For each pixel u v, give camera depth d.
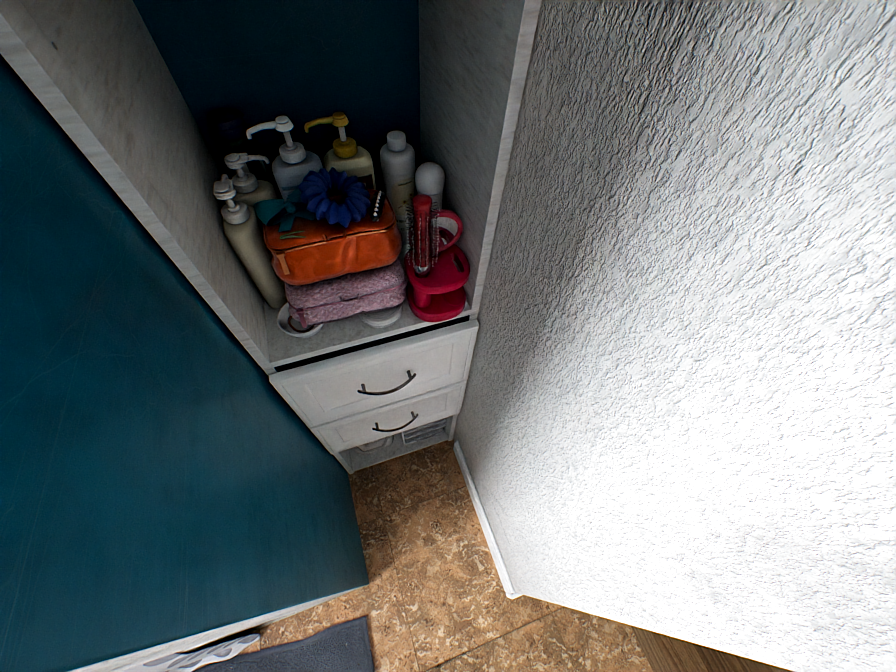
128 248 0.314
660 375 0.285
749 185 0.191
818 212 0.167
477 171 0.466
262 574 0.398
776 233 0.185
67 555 0.186
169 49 0.465
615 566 0.432
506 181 0.440
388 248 0.519
